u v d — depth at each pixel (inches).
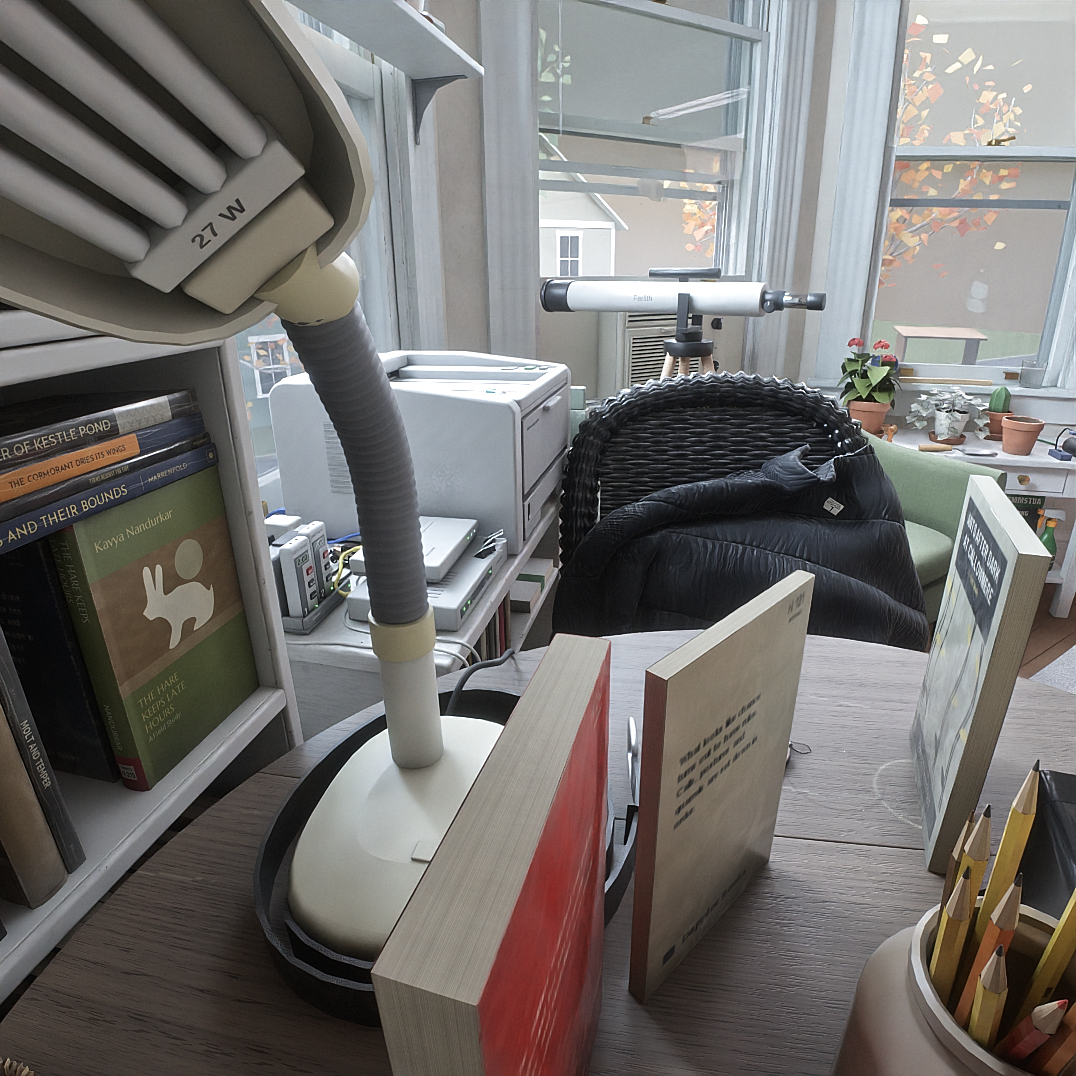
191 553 21.06
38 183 7.05
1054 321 91.86
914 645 42.08
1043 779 13.62
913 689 22.78
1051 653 78.58
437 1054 5.42
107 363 16.31
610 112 73.61
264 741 26.31
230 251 9.49
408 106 53.61
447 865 6.22
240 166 8.53
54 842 16.43
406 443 14.96
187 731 21.40
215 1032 12.82
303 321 11.62
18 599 18.19
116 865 17.59
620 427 48.59
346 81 47.71
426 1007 5.19
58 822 16.50
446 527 36.54
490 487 37.19
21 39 5.71
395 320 59.15
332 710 31.58
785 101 80.06
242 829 17.87
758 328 90.26
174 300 10.36
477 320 69.33
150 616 19.55
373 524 15.37
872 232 88.24
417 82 53.80
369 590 16.47
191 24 7.29
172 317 10.24
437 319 63.68
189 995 13.53
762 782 14.49
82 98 6.57
